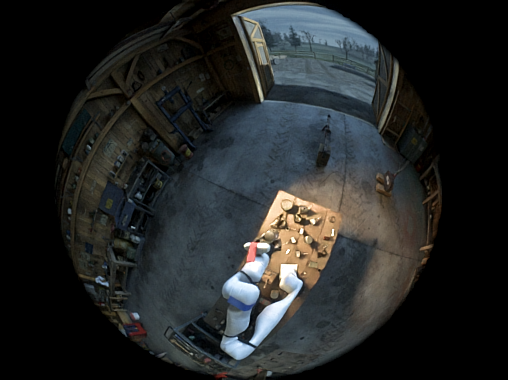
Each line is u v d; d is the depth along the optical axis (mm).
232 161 2403
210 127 3310
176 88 1860
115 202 1676
